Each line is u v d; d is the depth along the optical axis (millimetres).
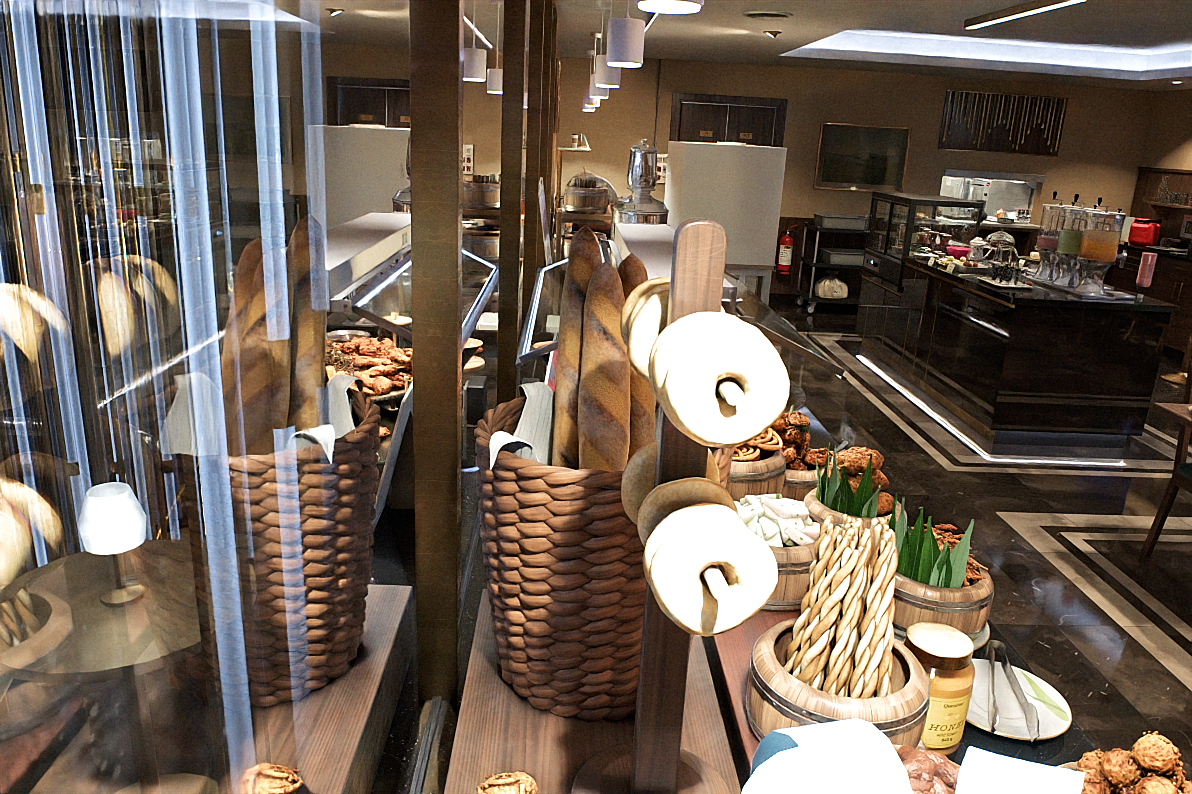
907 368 6272
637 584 852
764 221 5820
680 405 543
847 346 7393
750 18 5399
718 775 816
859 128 8736
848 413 5536
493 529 900
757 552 574
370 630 1473
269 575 911
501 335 2238
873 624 842
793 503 1179
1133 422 5016
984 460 4804
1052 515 4104
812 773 234
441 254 941
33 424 5085
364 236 1282
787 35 6143
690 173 5706
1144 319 4832
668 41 6945
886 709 809
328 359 1089
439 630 1079
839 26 5526
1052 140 8787
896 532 1283
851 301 8650
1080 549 3757
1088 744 1078
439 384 984
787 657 912
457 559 1052
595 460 963
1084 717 2615
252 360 841
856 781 234
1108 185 8959
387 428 1535
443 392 987
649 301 682
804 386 6104
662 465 681
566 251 3617
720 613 583
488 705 937
